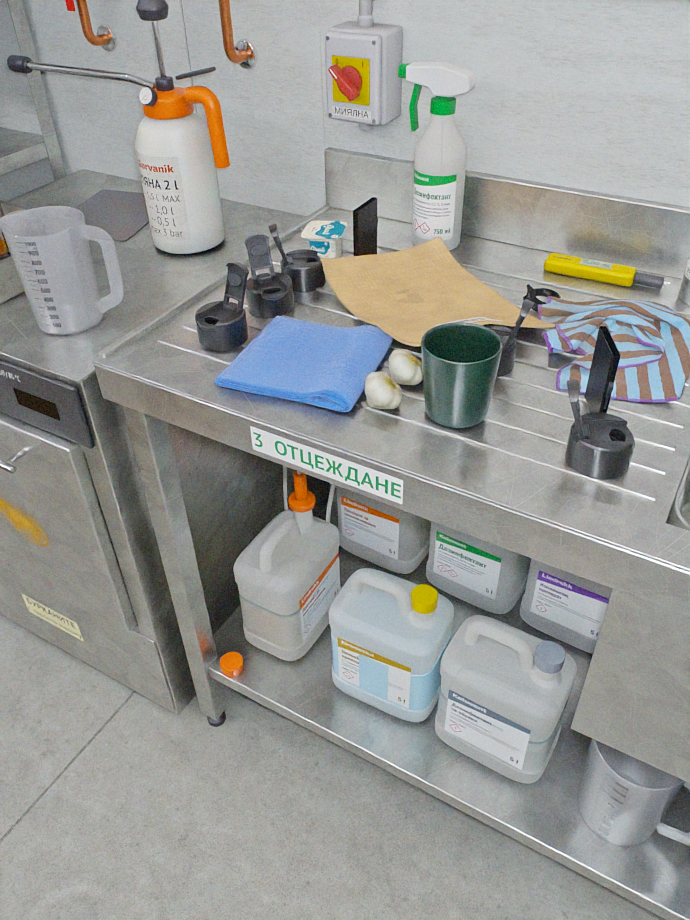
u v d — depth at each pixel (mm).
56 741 1516
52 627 1578
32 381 1050
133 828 1380
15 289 1177
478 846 1342
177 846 1353
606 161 1098
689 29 959
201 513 1355
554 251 1193
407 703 1266
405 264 1157
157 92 1161
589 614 1346
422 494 807
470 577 1454
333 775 1449
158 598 1318
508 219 1202
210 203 1254
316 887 1296
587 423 801
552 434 847
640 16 978
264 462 1496
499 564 1388
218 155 1185
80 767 1472
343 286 1102
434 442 841
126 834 1372
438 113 1093
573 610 1362
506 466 807
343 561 1603
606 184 1116
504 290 1112
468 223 1241
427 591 1188
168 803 1414
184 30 1333
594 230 1143
